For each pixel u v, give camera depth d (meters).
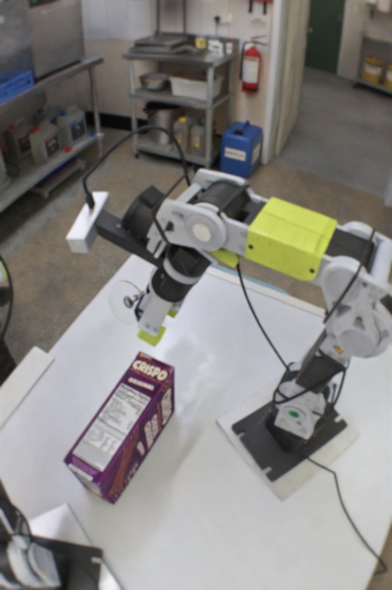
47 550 0.432
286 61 2.444
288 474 0.600
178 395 0.722
